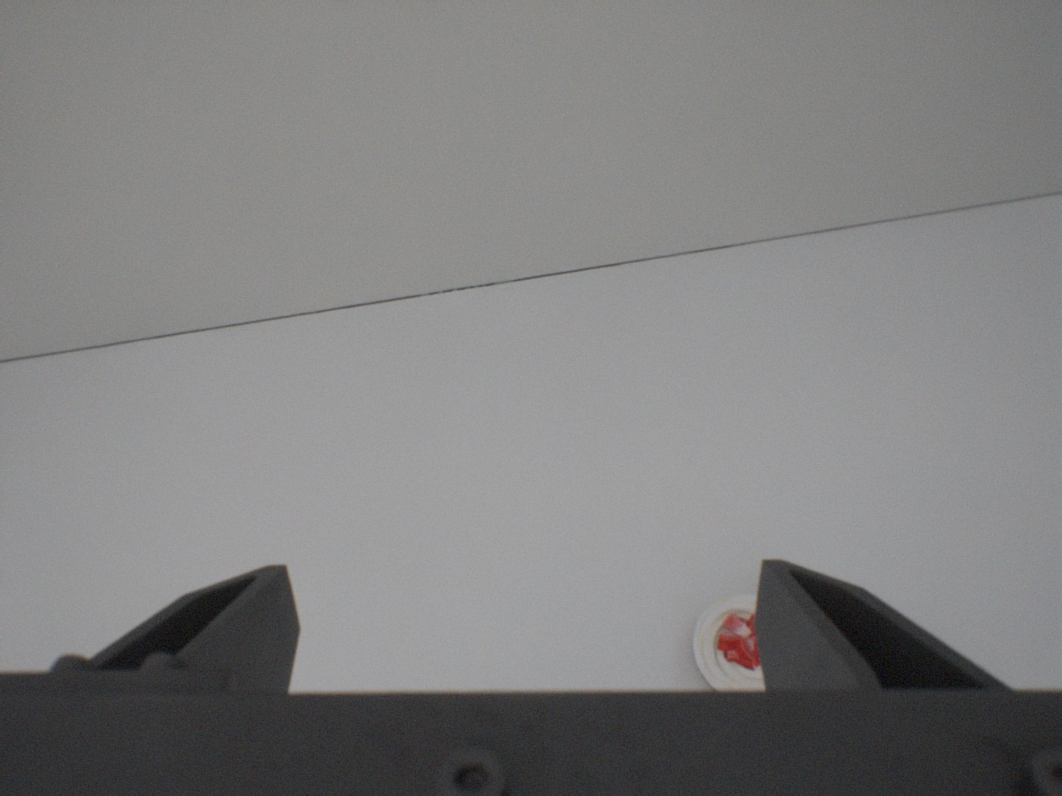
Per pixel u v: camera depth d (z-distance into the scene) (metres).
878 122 0.647
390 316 0.754
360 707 0.061
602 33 0.568
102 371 0.767
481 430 0.664
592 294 0.733
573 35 0.568
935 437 0.601
